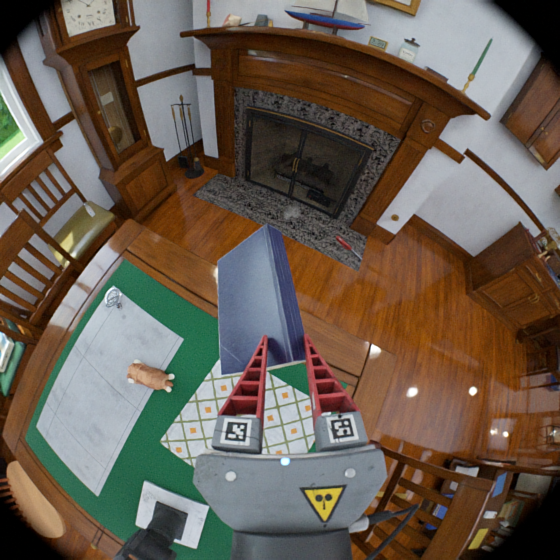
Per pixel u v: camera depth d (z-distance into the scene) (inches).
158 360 15.67
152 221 58.58
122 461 10.55
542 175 23.59
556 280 28.40
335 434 3.77
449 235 64.93
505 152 29.42
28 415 9.09
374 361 17.83
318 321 19.21
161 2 18.17
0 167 15.21
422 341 50.12
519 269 37.90
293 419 14.82
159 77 38.63
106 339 15.53
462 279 64.04
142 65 31.33
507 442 31.23
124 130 40.60
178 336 16.94
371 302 54.21
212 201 64.50
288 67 32.26
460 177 45.95
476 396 41.92
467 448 33.30
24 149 19.20
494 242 51.60
